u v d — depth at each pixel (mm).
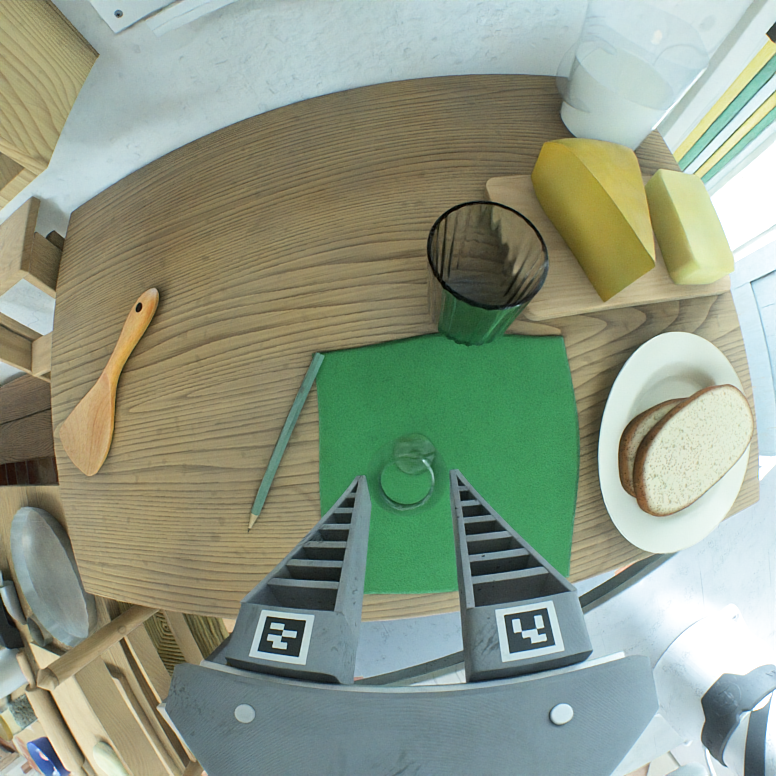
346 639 96
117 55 175
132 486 295
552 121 287
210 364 295
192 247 309
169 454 293
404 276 285
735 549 274
